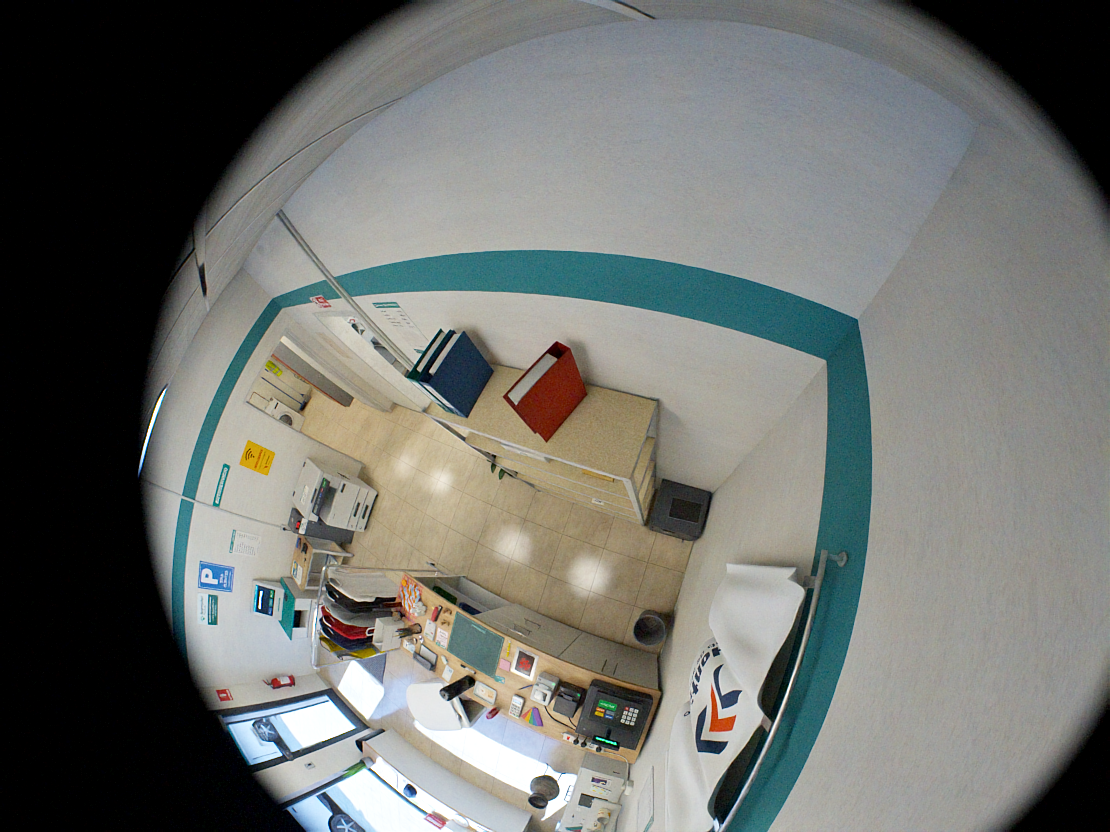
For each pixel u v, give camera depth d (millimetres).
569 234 587
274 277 704
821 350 714
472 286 822
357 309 1062
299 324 1422
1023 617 95
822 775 209
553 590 2536
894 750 146
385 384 2443
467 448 3043
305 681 1304
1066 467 89
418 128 258
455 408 1110
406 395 2573
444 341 988
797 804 200
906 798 85
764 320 696
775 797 247
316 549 1843
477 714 1693
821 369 768
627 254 619
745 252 531
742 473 1524
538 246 634
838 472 553
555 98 259
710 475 2004
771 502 938
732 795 343
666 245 571
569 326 945
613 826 924
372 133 216
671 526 2247
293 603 1357
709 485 2234
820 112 208
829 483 581
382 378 2256
